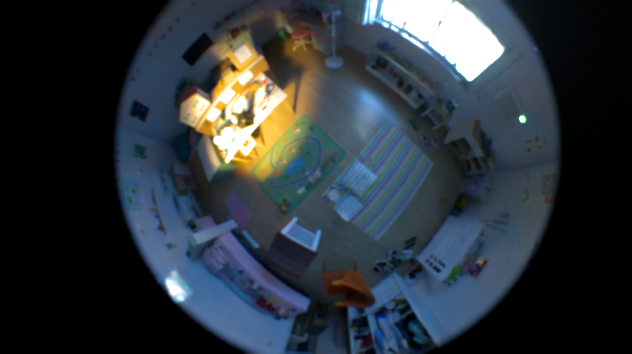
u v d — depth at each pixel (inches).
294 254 40.70
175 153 61.68
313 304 49.26
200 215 52.70
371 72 85.03
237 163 71.86
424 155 73.93
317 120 77.74
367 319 26.76
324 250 62.34
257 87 56.64
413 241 62.61
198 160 71.16
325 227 65.59
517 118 17.10
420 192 69.46
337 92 81.79
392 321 19.65
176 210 35.28
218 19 34.00
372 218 66.58
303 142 74.86
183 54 27.93
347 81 83.76
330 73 85.17
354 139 75.64
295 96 81.15
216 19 32.45
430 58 50.87
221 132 52.43
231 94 53.32
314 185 70.21
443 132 77.65
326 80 83.80
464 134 55.43
